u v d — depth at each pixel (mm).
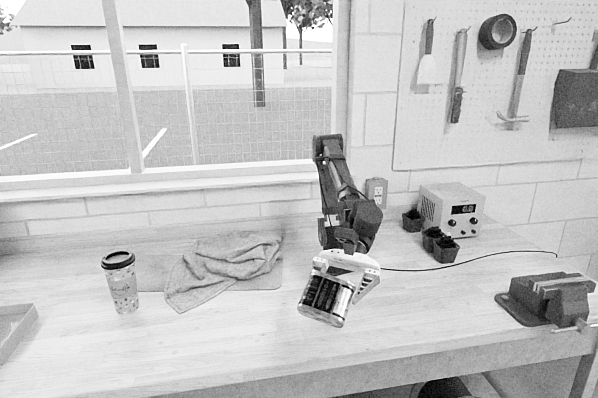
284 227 1487
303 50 3526
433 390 1339
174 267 1223
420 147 1479
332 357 865
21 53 3135
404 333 930
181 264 1240
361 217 843
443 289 1102
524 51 1376
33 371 833
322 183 1167
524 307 998
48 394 775
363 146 1452
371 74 1363
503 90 1460
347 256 850
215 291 1097
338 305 742
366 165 1482
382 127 1440
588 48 1465
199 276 1145
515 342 1017
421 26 1337
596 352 1082
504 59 1418
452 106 1401
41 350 892
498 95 1464
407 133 1449
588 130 1594
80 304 1056
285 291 1102
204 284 1105
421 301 1050
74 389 786
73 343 912
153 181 1415
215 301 1061
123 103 1318
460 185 1462
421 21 1315
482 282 1134
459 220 1364
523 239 1394
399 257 1280
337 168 1038
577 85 1421
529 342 1028
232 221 1439
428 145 1483
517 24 1381
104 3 1208
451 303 1040
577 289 889
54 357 871
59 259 1295
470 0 1321
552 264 1227
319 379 935
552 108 1526
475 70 1412
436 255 1256
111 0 1208
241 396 908
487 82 1437
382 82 1380
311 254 1306
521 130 1535
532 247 1336
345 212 914
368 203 874
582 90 1436
